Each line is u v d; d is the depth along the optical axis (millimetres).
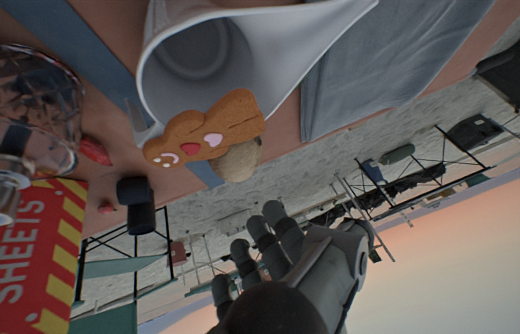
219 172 337
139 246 2165
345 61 308
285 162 1664
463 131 2400
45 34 179
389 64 352
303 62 157
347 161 2196
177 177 447
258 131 198
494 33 411
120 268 1198
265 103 198
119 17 188
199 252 3574
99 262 963
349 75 339
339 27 135
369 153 2228
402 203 1880
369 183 3681
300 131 465
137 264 1255
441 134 2597
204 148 197
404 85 421
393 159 2383
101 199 421
